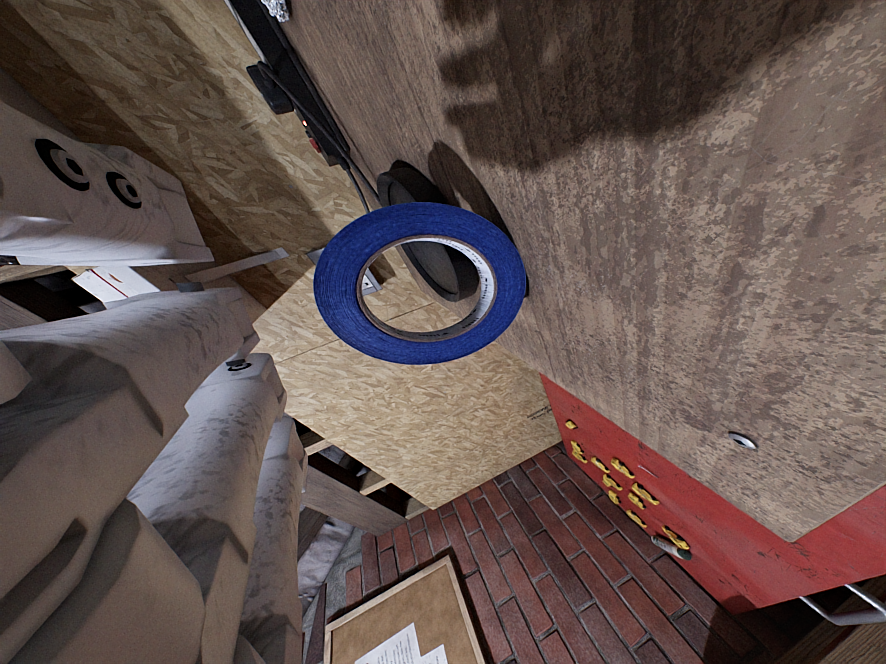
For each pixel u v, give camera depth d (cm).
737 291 7.1
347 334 13.7
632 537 89.3
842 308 5.6
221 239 45.9
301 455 5.7
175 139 38.6
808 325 6.2
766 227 5.8
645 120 6.5
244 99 39.2
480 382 87.4
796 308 6.2
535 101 8.7
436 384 80.7
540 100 8.5
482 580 90.2
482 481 119.4
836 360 6.2
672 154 6.5
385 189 26.1
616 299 11.0
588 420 70.7
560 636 74.8
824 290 5.7
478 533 103.1
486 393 91.1
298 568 95.9
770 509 10.8
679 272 8.1
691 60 5.3
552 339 18.4
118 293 34.2
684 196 6.8
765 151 5.2
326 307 12.9
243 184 43.6
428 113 14.4
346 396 70.9
